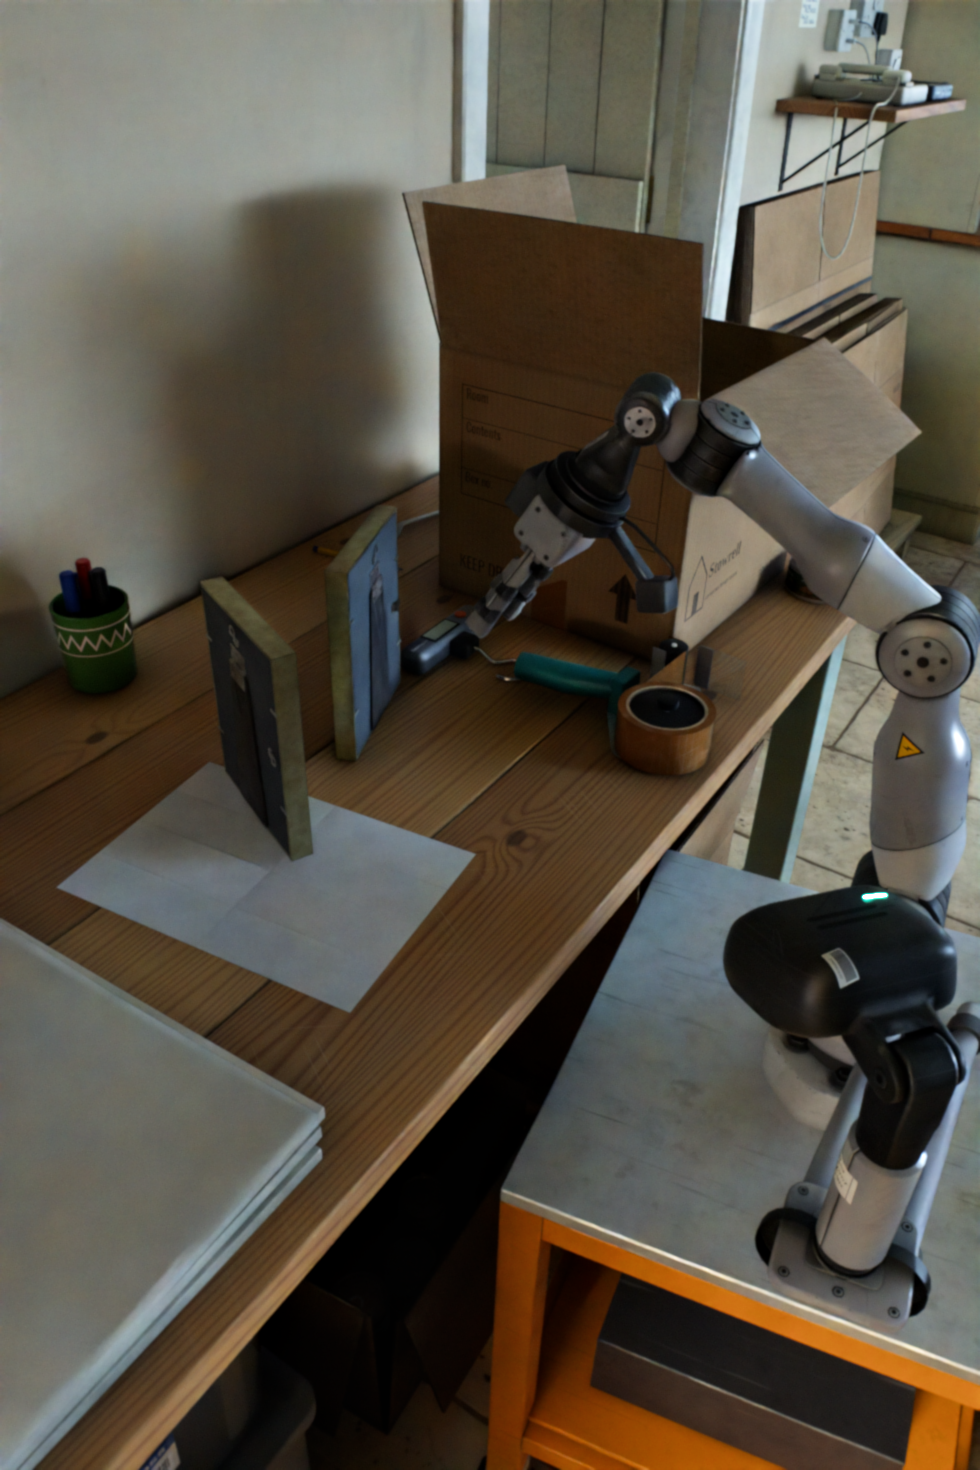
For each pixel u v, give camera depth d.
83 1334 0.605
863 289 3.125
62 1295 0.623
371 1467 1.280
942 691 0.749
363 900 0.951
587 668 1.191
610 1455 1.103
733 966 0.484
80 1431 0.593
